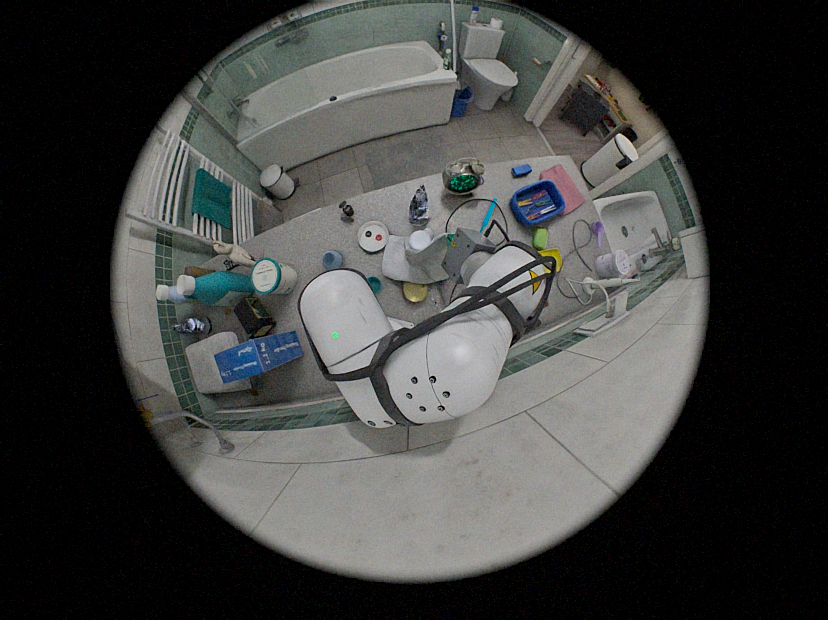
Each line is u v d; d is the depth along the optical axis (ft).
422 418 0.482
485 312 0.598
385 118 4.714
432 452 0.890
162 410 0.810
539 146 5.492
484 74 4.125
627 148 3.433
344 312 0.611
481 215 2.243
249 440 1.243
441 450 0.888
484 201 2.257
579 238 2.215
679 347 0.586
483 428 0.961
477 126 5.550
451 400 0.435
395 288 2.183
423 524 0.460
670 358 0.591
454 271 1.375
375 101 4.064
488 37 3.458
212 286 1.590
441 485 0.648
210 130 2.665
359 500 0.629
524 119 5.597
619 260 1.826
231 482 0.659
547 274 0.728
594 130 5.617
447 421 1.144
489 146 5.478
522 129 5.551
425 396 0.452
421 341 0.504
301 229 2.250
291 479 0.783
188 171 2.221
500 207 2.250
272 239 2.246
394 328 1.899
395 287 2.184
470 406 0.442
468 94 5.041
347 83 4.783
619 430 0.487
